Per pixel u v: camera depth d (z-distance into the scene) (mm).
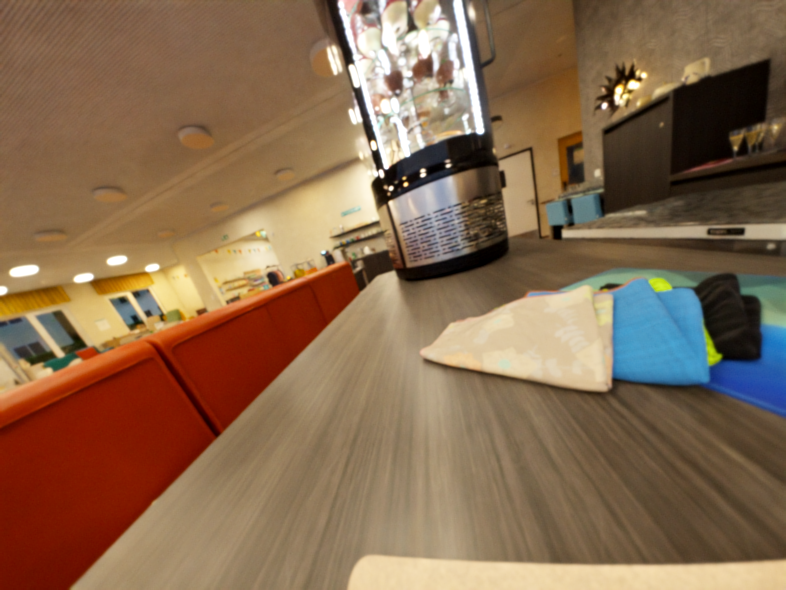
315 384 320
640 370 161
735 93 1299
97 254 5711
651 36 1801
